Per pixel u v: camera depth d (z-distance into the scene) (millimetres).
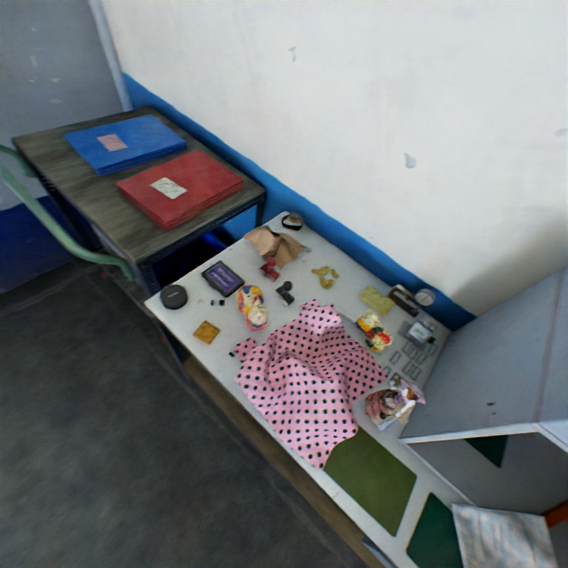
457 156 573
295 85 718
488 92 486
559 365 374
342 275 892
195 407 1294
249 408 614
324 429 576
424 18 485
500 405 416
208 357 663
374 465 593
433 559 521
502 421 390
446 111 541
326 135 743
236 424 1101
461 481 590
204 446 1213
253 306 679
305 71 679
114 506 1051
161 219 791
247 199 969
